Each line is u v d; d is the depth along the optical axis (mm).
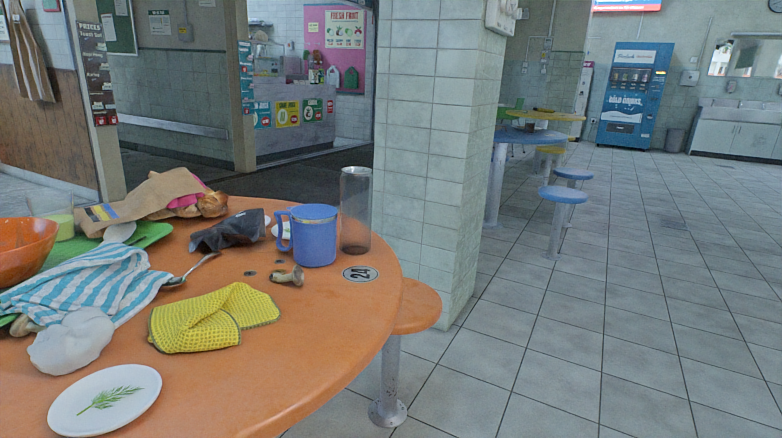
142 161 4659
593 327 1973
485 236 3032
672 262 2765
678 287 2421
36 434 402
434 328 1894
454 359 1694
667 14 7301
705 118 7098
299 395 469
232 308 622
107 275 636
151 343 540
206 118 4461
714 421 1453
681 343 1888
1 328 547
